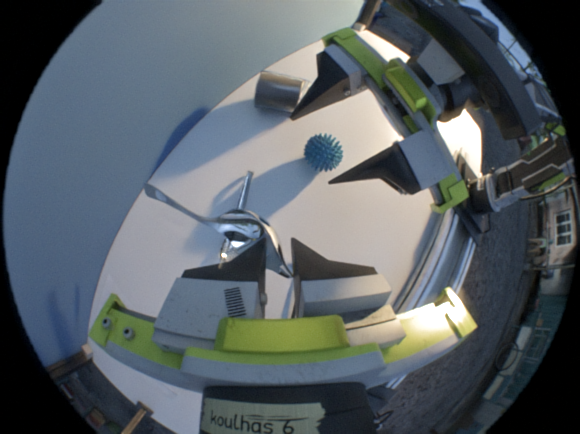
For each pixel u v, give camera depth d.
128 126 0.180
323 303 0.065
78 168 0.124
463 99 0.076
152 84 0.166
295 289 0.099
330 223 0.327
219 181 0.317
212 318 0.055
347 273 0.081
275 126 0.341
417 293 0.286
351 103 0.369
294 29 0.291
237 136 0.331
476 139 0.437
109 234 0.256
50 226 0.092
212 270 0.080
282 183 0.327
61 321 0.106
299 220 0.322
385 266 0.327
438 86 0.080
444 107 0.089
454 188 0.103
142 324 0.054
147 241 0.288
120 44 0.065
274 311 0.298
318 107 0.143
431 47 0.054
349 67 0.105
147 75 0.146
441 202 0.113
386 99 0.115
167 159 0.312
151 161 0.280
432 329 0.055
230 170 0.321
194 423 0.223
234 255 0.297
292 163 0.334
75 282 0.172
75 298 0.172
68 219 0.133
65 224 0.128
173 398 0.235
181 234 0.298
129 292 0.268
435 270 0.296
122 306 0.063
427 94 0.083
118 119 0.154
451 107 0.087
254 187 0.322
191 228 0.302
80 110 0.079
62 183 0.101
